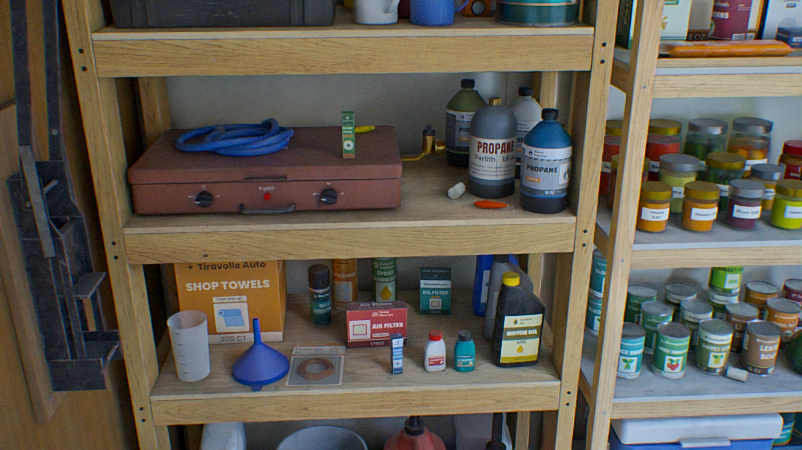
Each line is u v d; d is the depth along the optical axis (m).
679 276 2.019
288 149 1.505
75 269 1.176
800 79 1.383
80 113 1.401
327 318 1.773
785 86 1.386
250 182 1.400
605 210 1.674
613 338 1.577
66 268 1.121
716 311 1.884
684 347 1.681
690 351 1.817
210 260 1.409
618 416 1.662
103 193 1.345
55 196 1.170
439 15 1.294
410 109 1.795
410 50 1.278
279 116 1.783
